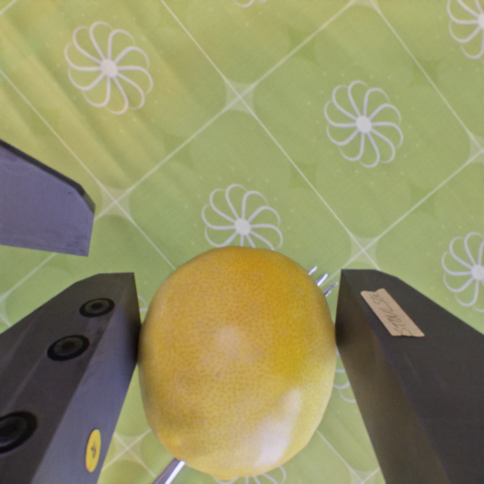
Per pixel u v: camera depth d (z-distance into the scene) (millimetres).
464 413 67
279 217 196
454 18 194
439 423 65
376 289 104
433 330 88
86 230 90
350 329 105
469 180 201
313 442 207
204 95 189
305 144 194
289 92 191
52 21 182
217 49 188
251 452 98
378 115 195
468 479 56
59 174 105
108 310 94
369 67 193
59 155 187
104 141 188
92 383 79
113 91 186
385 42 192
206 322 97
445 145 199
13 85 183
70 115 186
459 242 203
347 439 208
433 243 202
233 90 190
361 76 193
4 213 83
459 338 86
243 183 194
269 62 190
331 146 195
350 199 198
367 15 191
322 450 208
